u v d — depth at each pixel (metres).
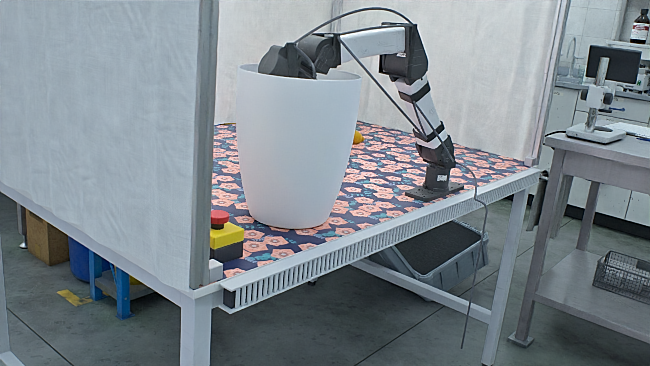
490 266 3.100
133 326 2.238
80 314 2.282
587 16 4.232
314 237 1.171
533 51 1.927
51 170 1.139
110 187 1.006
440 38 2.141
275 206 1.169
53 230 2.615
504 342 2.372
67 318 2.246
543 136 1.933
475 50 2.053
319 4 2.335
